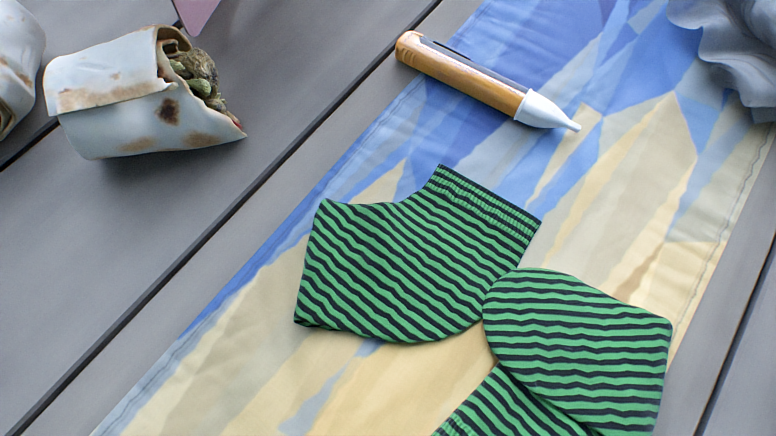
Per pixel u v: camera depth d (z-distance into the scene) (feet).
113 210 0.969
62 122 0.864
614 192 1.004
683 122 1.086
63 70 0.861
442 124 1.070
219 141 0.975
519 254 0.934
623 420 0.764
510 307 0.871
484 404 0.786
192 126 0.932
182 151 1.032
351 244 0.915
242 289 0.900
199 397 0.817
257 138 1.049
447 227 0.951
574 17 1.221
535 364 0.815
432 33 1.191
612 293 0.910
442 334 0.859
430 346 0.862
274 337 0.863
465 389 0.831
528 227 0.958
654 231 0.968
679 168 1.033
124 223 0.957
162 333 0.864
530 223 0.961
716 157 1.047
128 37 0.892
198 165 1.017
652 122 1.084
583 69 1.147
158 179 1.001
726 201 1.001
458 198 0.980
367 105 1.091
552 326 0.849
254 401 0.816
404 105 1.090
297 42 1.171
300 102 1.093
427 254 0.917
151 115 0.913
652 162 1.038
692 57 1.172
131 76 0.849
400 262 0.893
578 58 1.162
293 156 1.030
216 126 0.919
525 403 0.803
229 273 0.915
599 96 1.113
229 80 1.117
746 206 1.000
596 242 0.955
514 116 1.055
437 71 1.082
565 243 0.953
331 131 1.059
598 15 1.226
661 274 0.928
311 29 1.190
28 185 0.989
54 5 1.209
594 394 0.793
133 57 0.855
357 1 1.235
